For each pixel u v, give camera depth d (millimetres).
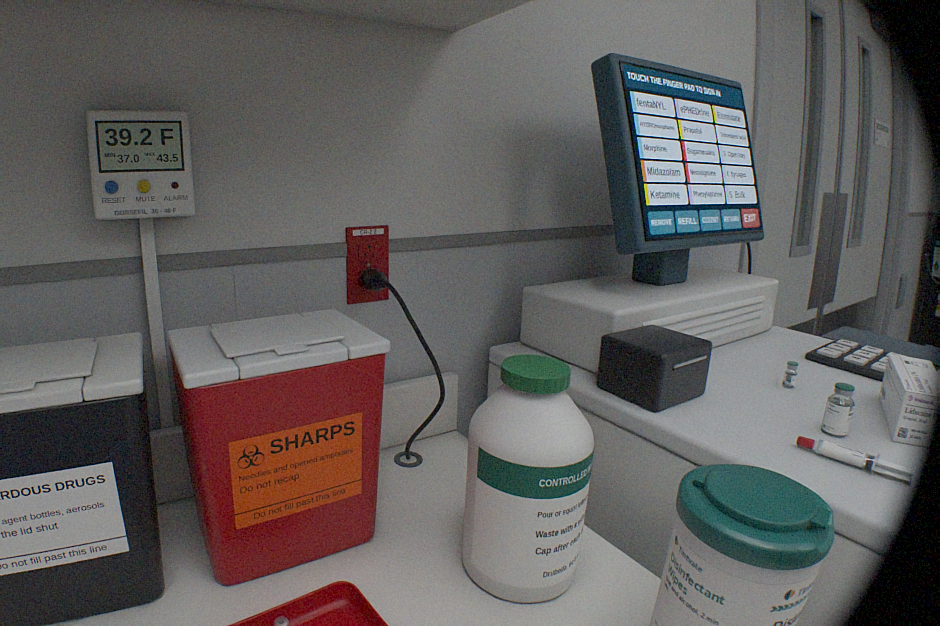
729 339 817
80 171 567
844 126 1501
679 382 595
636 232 687
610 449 633
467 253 825
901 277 1884
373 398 535
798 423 540
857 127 1568
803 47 1305
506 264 865
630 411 602
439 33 729
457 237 807
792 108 1319
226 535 494
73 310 591
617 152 699
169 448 643
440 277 811
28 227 554
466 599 495
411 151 746
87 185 574
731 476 344
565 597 491
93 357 470
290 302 709
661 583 367
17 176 539
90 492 433
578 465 456
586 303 716
